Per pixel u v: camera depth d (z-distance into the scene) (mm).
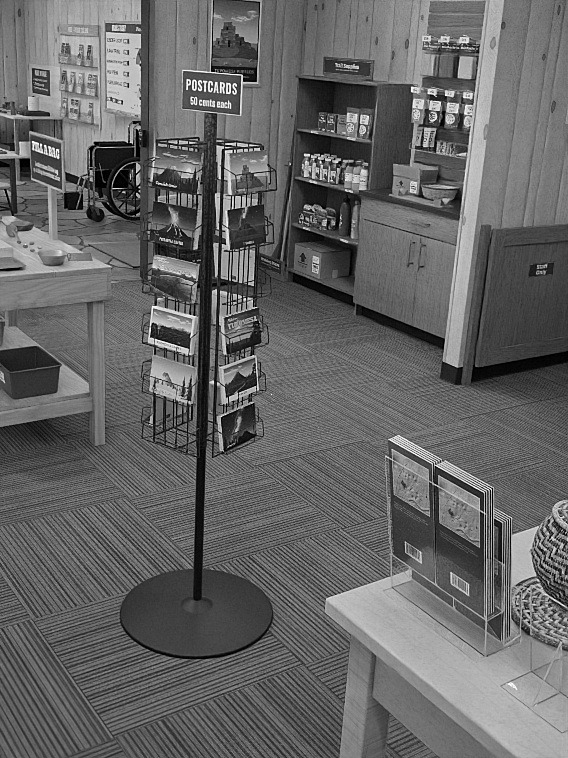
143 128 6572
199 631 2807
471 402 4851
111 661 2684
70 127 10960
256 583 3114
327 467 4004
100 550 3257
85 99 10436
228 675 2654
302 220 6869
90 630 2818
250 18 6673
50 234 4268
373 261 6031
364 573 3211
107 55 9794
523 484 3952
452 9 5707
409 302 5801
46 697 2524
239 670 2678
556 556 1505
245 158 2376
